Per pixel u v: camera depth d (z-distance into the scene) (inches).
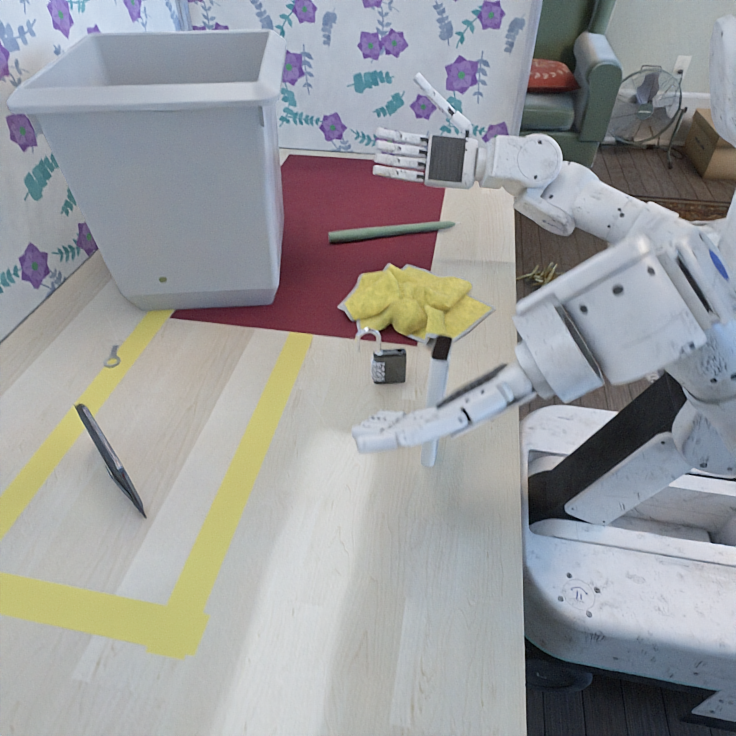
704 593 36.17
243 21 47.14
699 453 30.29
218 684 19.03
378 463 25.96
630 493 37.01
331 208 44.93
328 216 43.92
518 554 22.53
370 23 45.53
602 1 106.12
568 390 17.06
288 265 38.64
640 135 131.60
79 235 38.16
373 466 25.84
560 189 34.88
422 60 46.72
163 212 29.43
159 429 27.58
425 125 50.35
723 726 41.18
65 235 36.81
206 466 25.88
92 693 18.84
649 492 36.56
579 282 15.98
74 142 26.38
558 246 97.12
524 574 37.44
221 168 27.91
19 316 33.71
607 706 44.42
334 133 52.37
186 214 29.63
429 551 22.65
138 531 23.39
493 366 30.89
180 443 26.91
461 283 35.76
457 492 24.75
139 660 19.61
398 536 23.16
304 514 23.96
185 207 29.33
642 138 131.97
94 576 21.93
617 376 16.48
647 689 45.31
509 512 23.98
